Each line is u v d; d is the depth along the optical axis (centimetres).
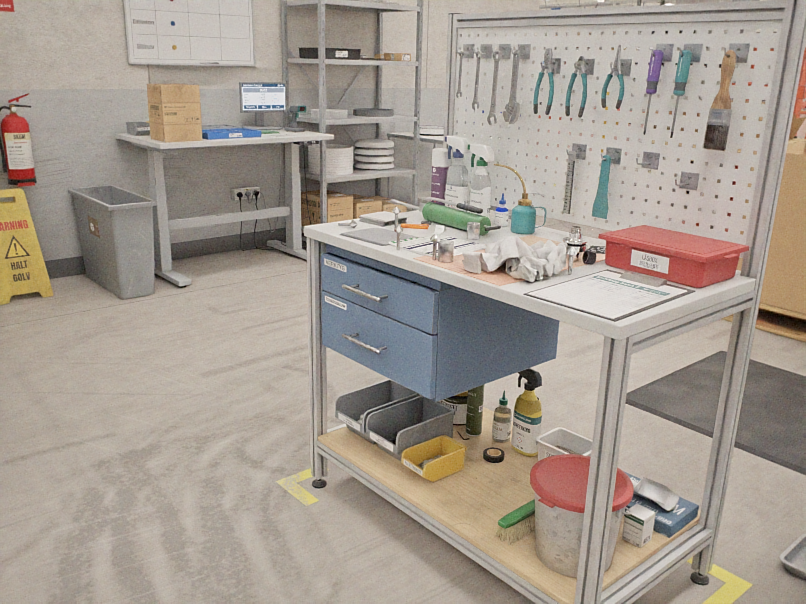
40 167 448.4
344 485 248.5
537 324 217.1
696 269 166.5
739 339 183.2
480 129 236.5
